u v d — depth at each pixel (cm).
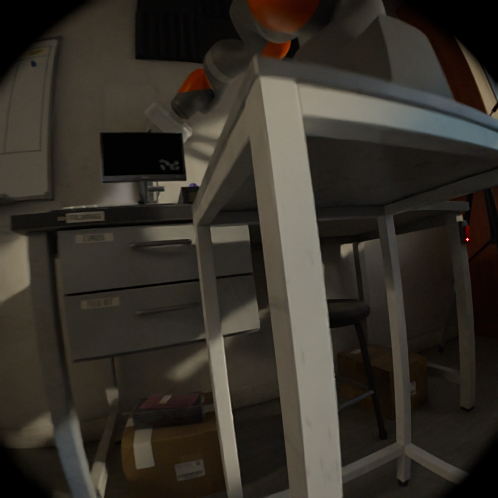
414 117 19.4
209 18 122.4
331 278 137.8
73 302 48.0
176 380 110.4
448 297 167.2
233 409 115.8
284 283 15.0
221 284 57.3
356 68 30.2
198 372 113.5
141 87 113.3
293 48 139.4
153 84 115.1
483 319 157.0
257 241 113.3
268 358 124.0
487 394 91.3
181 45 117.3
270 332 125.2
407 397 60.0
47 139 98.0
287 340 15.2
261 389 120.4
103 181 95.6
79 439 49.1
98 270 49.9
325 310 15.6
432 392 104.2
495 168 37.3
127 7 112.6
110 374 95.4
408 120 19.1
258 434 95.1
